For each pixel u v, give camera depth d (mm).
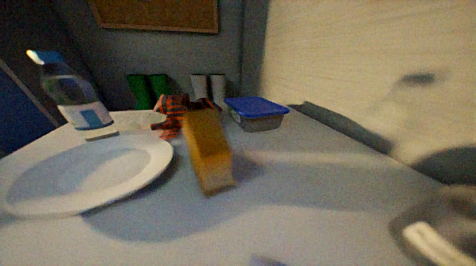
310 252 148
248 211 187
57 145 316
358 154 303
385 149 305
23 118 629
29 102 598
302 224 173
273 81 694
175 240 156
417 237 138
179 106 381
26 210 166
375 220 179
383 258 145
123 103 1083
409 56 252
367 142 337
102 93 1013
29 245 150
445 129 226
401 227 154
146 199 200
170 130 372
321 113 450
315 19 421
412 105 257
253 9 780
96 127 302
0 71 523
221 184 206
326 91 421
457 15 202
